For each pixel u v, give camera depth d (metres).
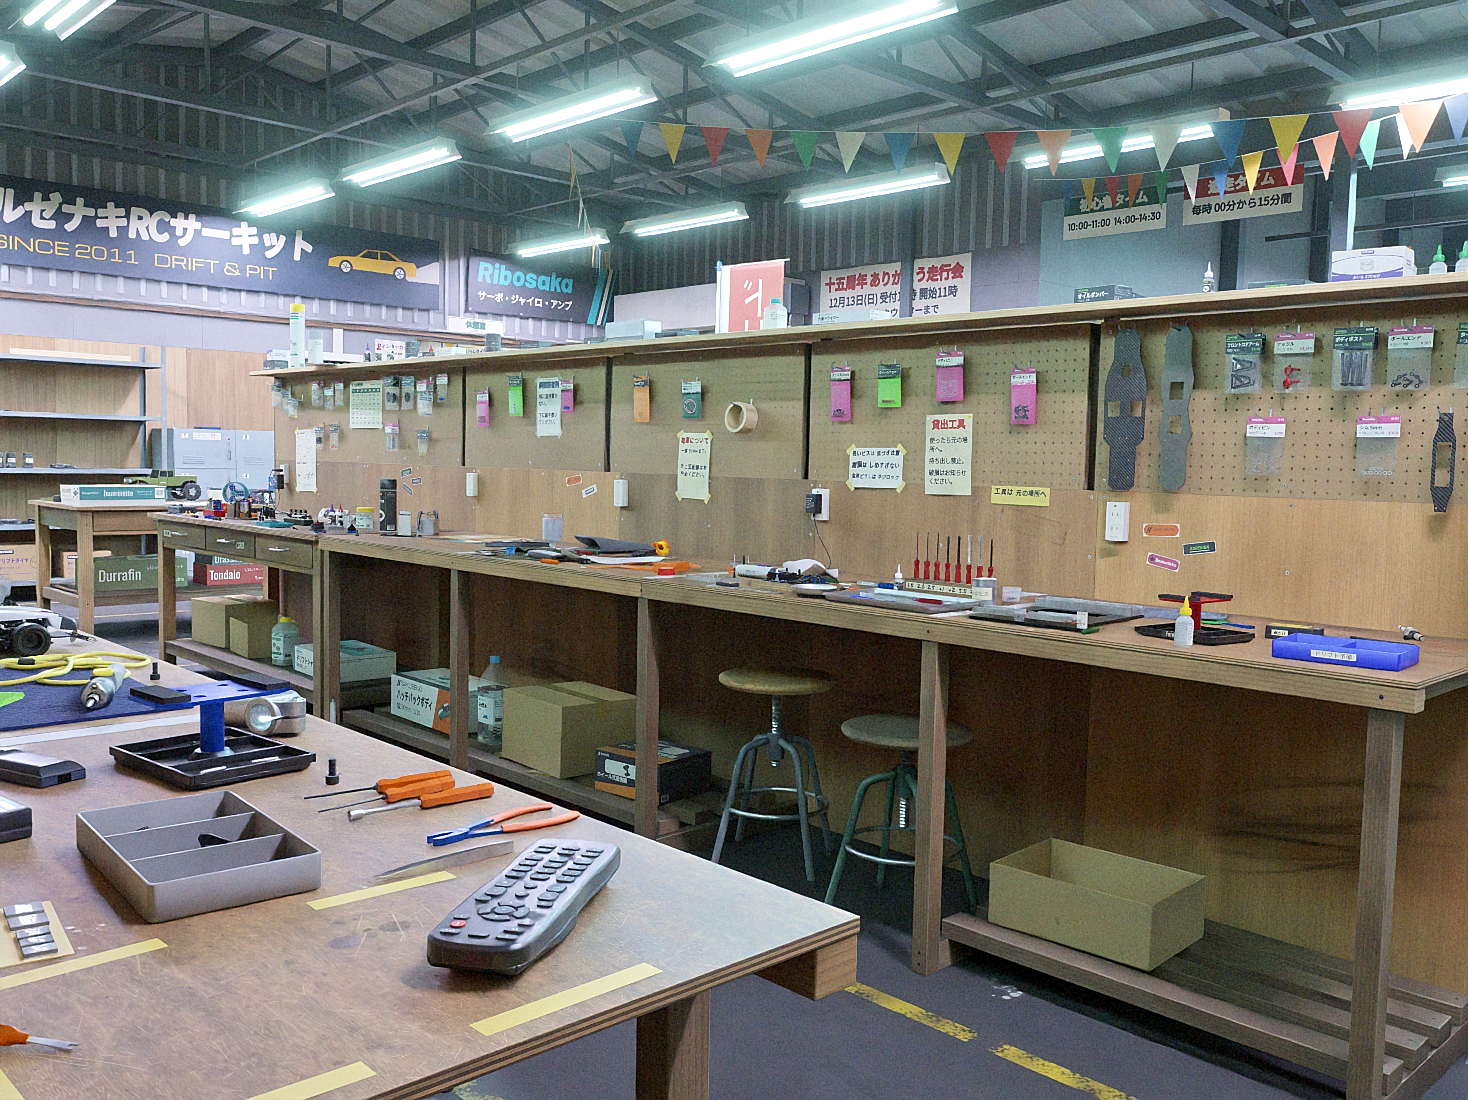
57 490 8.919
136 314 9.208
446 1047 0.673
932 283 9.789
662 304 11.626
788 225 10.892
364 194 10.319
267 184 9.756
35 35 8.612
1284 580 2.662
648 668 3.257
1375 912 1.969
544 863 0.897
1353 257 2.459
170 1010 0.710
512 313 11.419
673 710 4.121
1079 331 2.994
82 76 7.324
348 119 8.159
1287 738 2.668
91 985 0.741
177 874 0.910
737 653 3.890
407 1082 0.635
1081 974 2.437
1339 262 2.476
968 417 3.228
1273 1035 2.167
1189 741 2.828
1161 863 2.887
